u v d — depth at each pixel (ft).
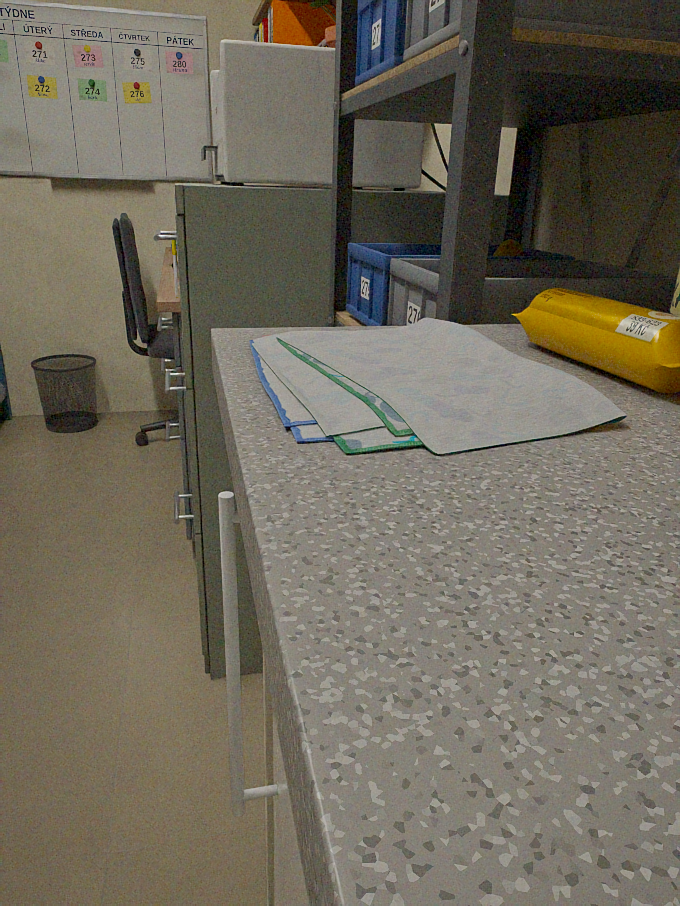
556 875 0.413
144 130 8.839
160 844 3.621
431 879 0.408
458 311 2.143
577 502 0.910
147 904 3.320
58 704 4.552
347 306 3.677
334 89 3.467
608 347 1.470
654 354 1.348
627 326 1.431
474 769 0.487
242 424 1.157
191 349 4.011
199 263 3.725
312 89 3.669
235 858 3.560
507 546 0.792
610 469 1.022
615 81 2.055
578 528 0.840
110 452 8.717
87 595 5.741
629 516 0.875
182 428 5.815
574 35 1.921
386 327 1.982
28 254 9.126
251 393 1.327
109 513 7.145
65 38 8.269
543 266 3.034
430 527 0.830
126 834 3.669
